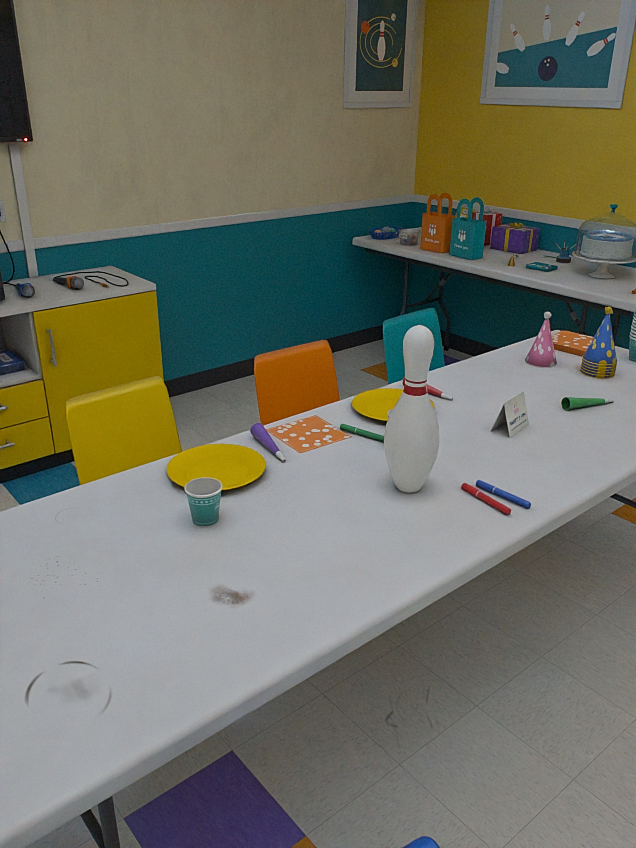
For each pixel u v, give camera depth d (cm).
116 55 322.4
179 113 349.8
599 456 180.1
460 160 433.4
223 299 401.2
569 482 168.1
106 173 336.8
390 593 130.9
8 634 120.3
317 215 423.8
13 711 105.7
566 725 197.2
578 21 357.2
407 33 421.1
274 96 379.8
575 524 287.5
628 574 258.4
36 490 307.5
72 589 131.1
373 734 193.8
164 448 216.2
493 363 239.4
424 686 209.5
